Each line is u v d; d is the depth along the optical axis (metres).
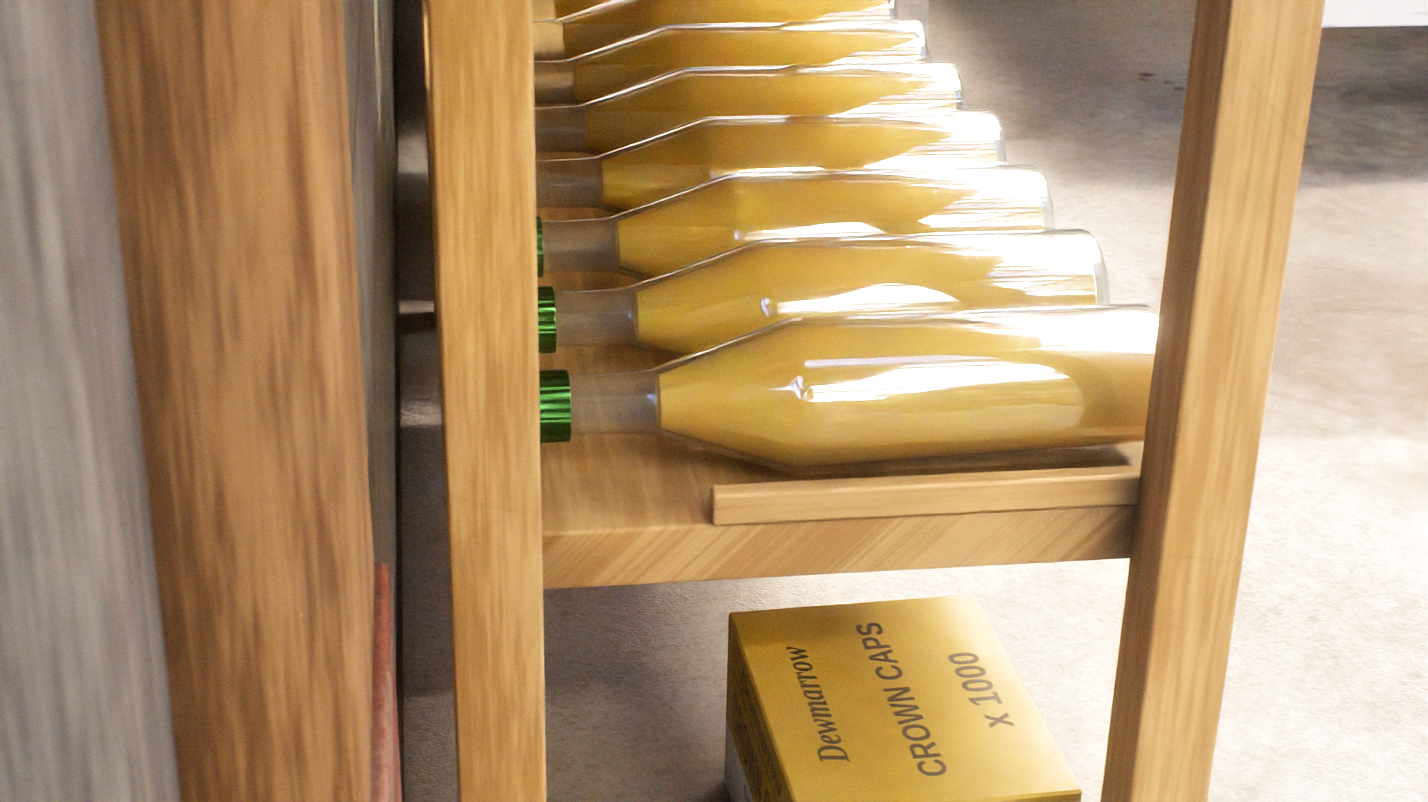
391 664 0.858
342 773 0.709
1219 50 0.868
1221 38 0.865
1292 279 2.051
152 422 0.645
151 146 0.608
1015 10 2.914
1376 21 2.207
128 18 0.591
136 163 0.610
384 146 1.745
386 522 1.286
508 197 0.846
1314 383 1.837
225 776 0.704
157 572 0.667
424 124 2.420
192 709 0.691
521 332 0.872
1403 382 1.843
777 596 1.497
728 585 1.509
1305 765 1.326
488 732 0.955
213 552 0.667
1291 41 0.863
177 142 0.609
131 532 0.601
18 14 0.489
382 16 1.915
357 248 0.961
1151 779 1.018
